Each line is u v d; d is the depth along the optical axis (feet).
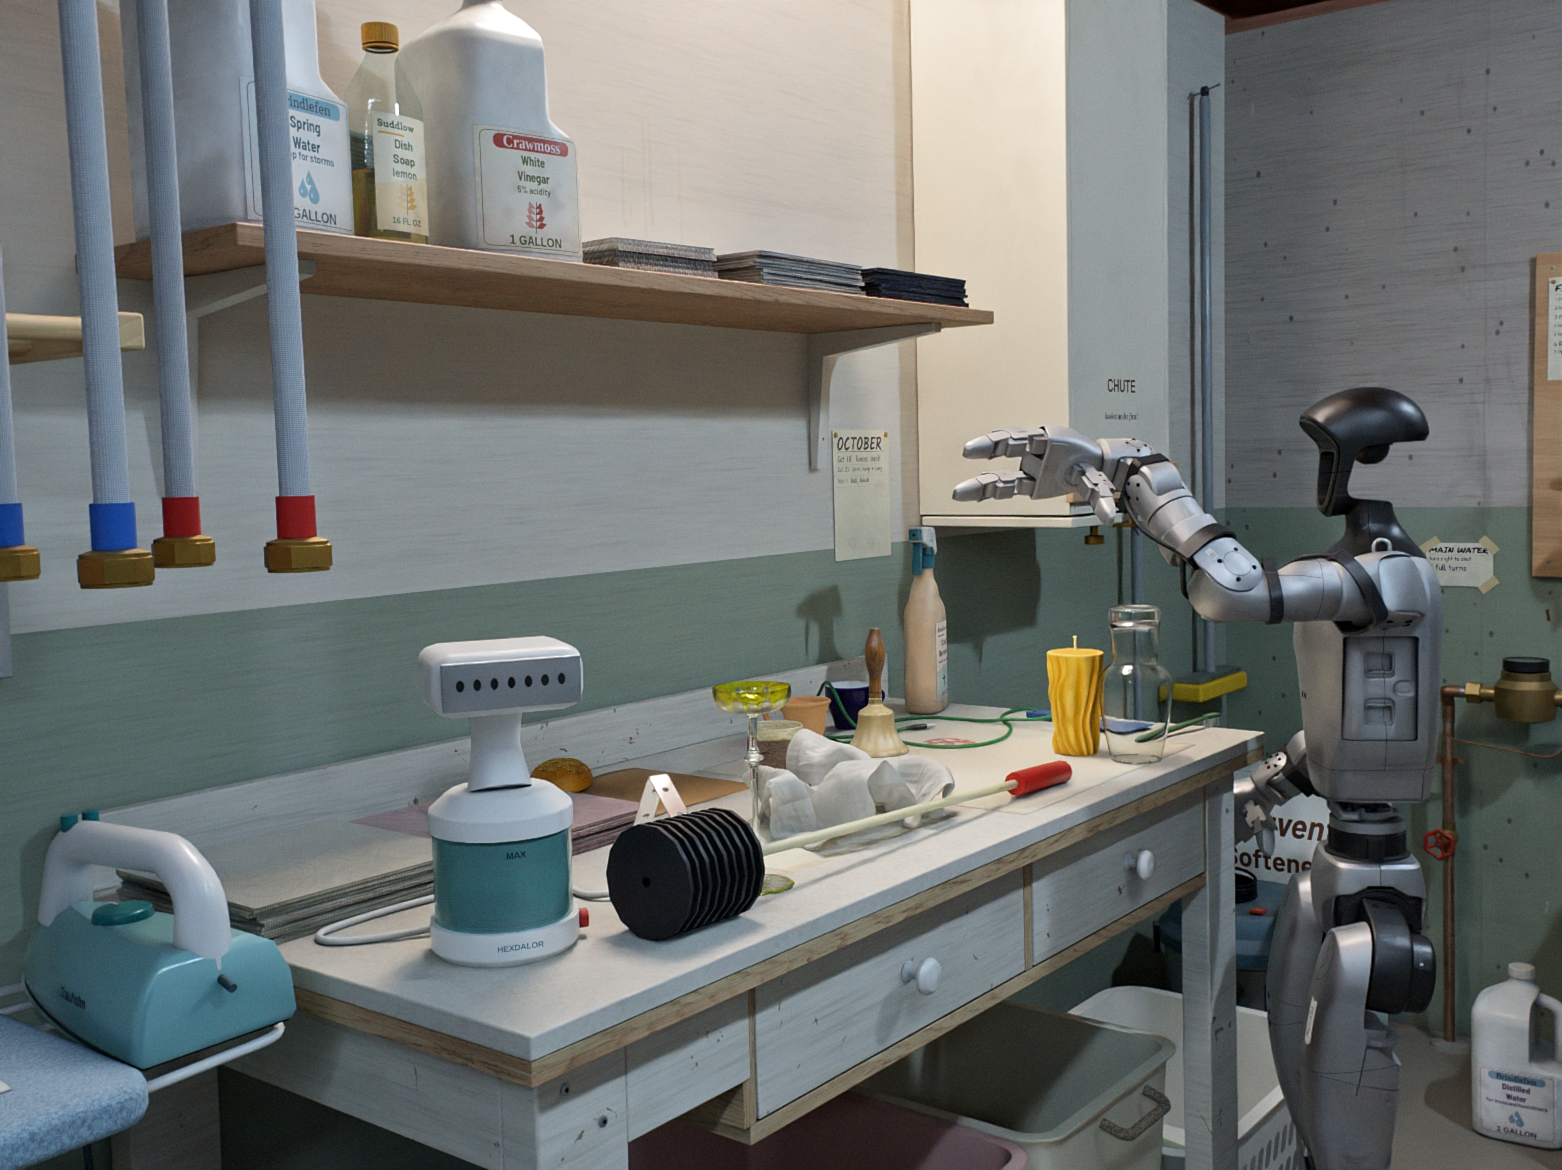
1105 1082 7.006
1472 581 10.464
